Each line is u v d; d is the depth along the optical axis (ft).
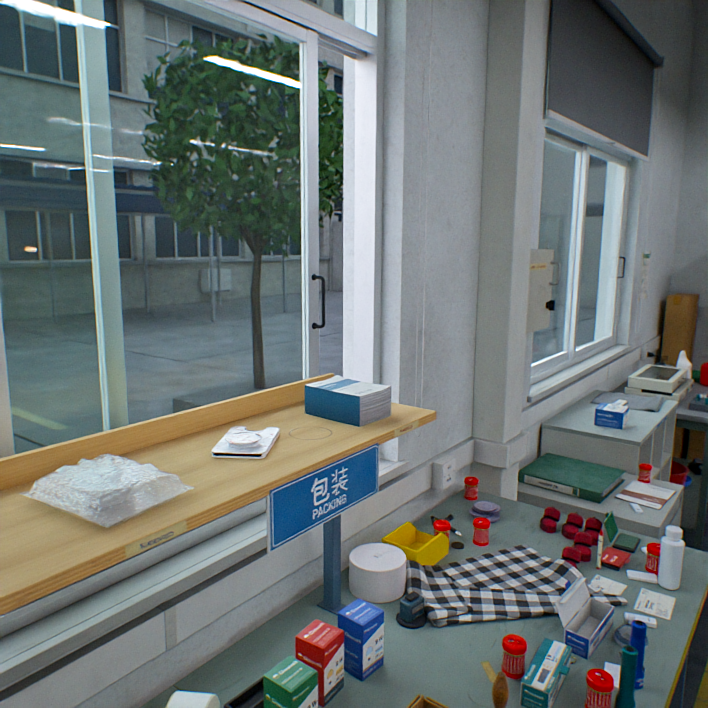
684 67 13.846
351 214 5.702
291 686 3.236
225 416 3.623
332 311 49.226
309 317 4.904
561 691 3.745
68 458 2.870
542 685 3.574
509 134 6.254
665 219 14.012
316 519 3.046
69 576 2.023
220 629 4.158
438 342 6.142
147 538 2.253
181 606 3.757
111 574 3.679
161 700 3.655
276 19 4.278
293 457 3.066
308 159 4.693
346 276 5.836
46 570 2.005
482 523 5.501
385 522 5.711
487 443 6.790
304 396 4.175
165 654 3.803
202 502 2.533
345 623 3.850
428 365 6.031
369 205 5.428
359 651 3.797
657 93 12.133
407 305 5.601
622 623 4.418
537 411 8.414
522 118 6.214
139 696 3.680
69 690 3.214
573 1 7.921
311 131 4.685
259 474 2.840
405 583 4.800
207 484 2.720
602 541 5.631
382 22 5.191
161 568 3.867
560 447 8.607
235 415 3.686
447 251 6.084
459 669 3.934
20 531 2.272
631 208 12.049
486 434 6.874
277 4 4.231
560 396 9.135
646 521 6.627
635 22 10.388
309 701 3.324
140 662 3.558
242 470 2.889
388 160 5.380
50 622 3.314
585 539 5.372
